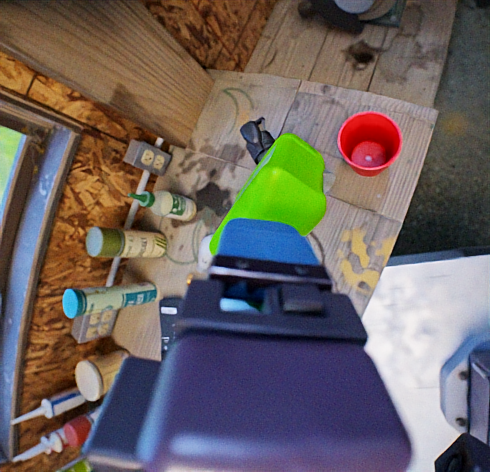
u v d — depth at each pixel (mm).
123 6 381
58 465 666
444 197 1214
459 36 1232
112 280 658
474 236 1135
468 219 1155
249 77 625
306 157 251
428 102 605
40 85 368
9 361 477
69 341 607
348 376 50
